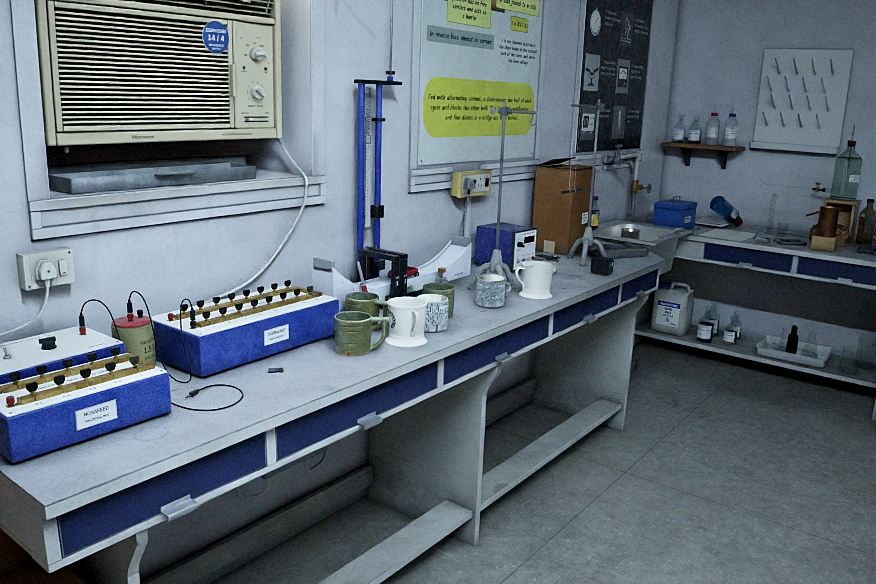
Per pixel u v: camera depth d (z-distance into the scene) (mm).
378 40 2164
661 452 2891
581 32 3108
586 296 2395
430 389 1816
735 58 3804
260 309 1696
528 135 2921
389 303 1801
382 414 1679
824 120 3591
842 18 3467
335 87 2063
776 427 3149
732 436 3051
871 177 3519
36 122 1432
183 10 1723
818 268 3223
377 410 1664
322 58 1996
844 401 3456
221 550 1984
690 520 2414
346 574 1894
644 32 3620
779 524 2400
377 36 2157
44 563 1097
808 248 3297
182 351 1562
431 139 2439
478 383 2114
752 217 3901
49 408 1182
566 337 3157
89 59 1608
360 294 1954
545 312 2186
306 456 2103
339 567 2114
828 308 3749
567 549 2238
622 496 2555
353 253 2246
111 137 1641
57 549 1097
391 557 1973
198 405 1417
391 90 2248
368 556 1973
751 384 3640
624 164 3684
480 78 2595
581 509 2465
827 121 3583
